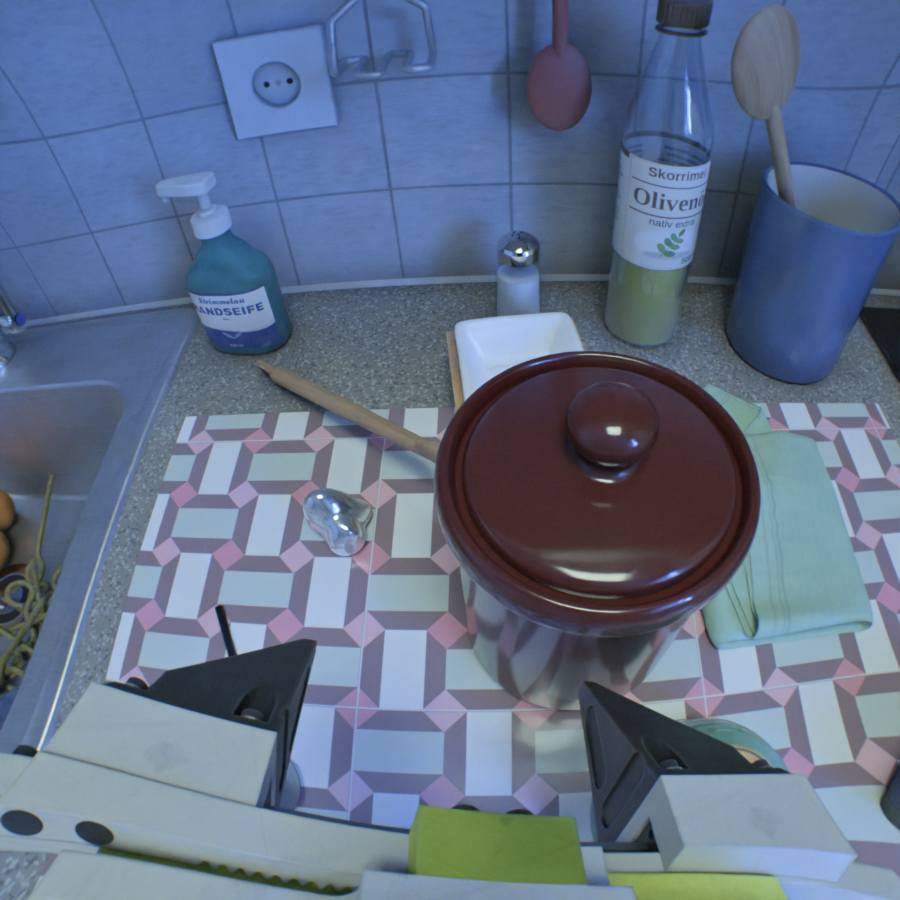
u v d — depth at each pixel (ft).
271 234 1.700
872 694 0.961
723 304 1.711
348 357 1.649
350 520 1.215
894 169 1.404
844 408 1.418
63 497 2.108
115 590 1.231
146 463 1.461
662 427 0.758
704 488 0.700
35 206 1.561
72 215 1.596
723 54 1.221
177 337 1.757
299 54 1.242
